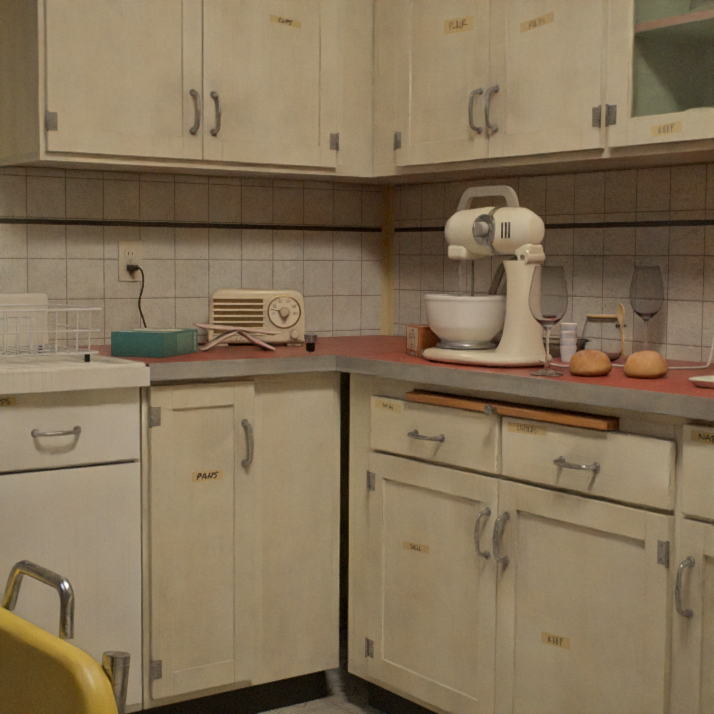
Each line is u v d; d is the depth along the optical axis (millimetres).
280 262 3795
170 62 3208
